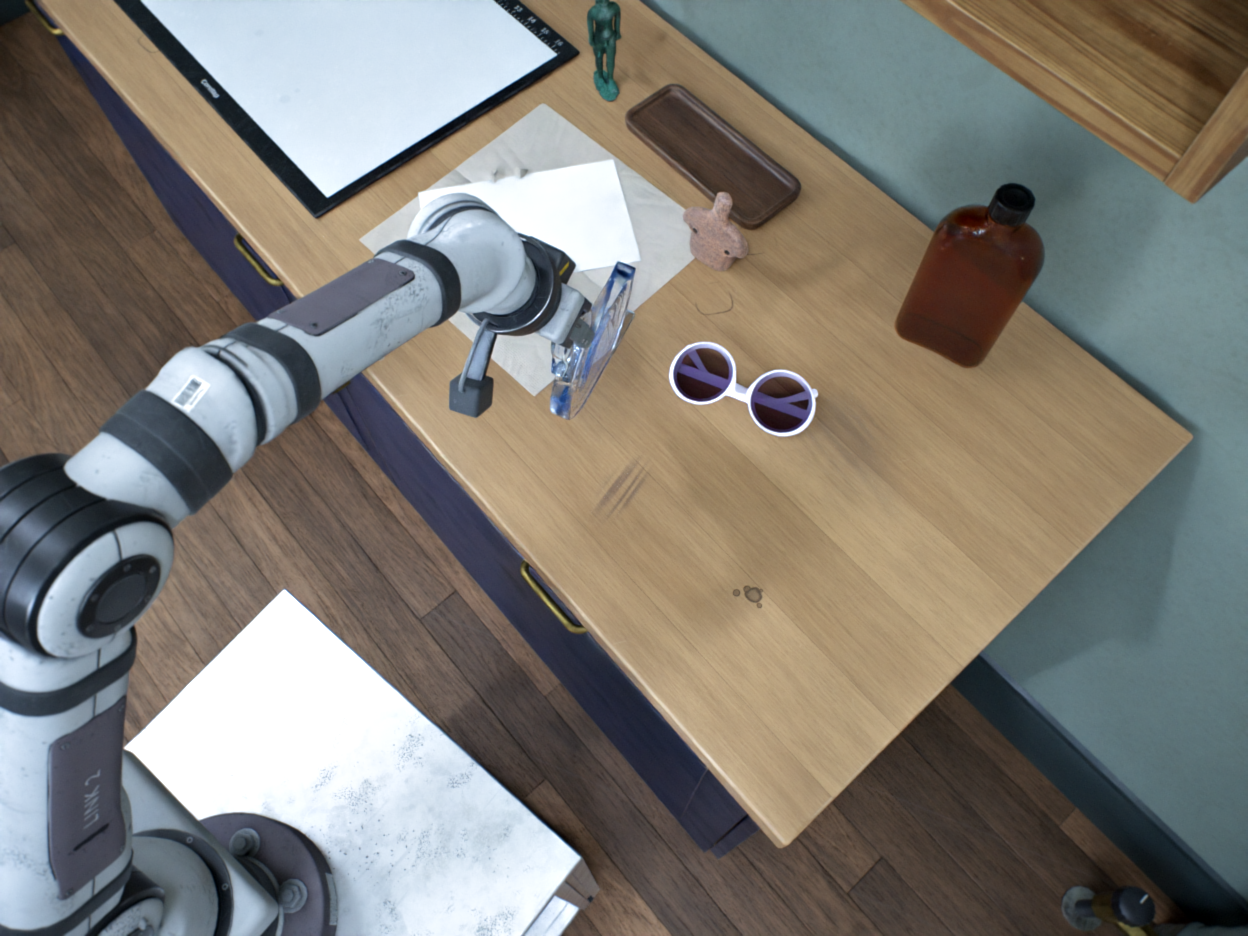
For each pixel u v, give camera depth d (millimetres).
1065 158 880
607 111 1119
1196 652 1164
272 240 1042
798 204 1058
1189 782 1349
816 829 1620
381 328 514
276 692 934
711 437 935
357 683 937
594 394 957
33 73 2394
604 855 1605
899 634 849
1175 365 926
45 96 2360
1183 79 525
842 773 799
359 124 1103
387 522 1866
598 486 913
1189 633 1152
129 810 536
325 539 1852
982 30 548
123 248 2157
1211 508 1002
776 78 1123
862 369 966
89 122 2322
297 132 1099
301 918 807
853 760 803
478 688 1727
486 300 599
